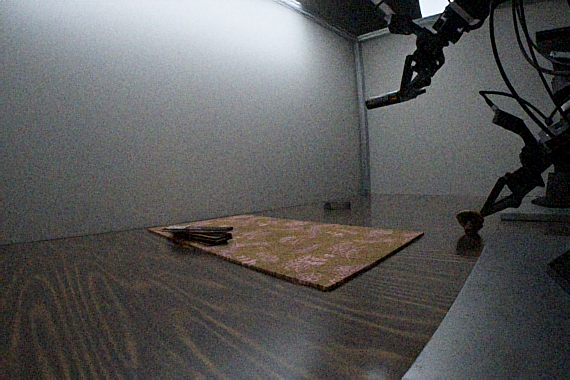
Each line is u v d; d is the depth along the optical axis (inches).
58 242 19.22
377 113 54.06
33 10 17.67
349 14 65.97
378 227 23.26
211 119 32.31
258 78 37.32
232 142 34.43
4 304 7.87
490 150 40.06
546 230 16.01
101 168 23.65
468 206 31.02
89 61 22.27
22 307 8.00
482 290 8.01
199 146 31.24
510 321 5.84
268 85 38.60
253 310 9.66
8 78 17.00
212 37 32.06
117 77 24.41
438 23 18.17
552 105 32.37
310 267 13.77
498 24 36.46
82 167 22.36
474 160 42.04
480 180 41.49
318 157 46.15
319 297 10.58
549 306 5.95
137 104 26.05
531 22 32.56
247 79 36.00
